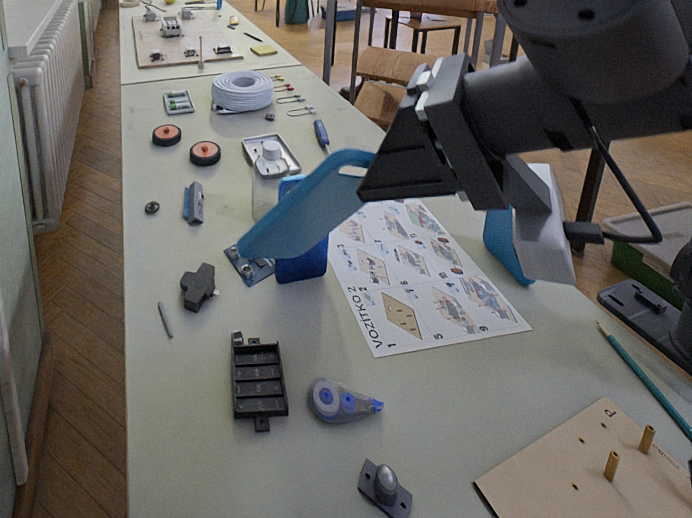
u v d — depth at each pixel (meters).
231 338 0.468
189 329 0.480
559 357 0.450
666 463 0.360
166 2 2.182
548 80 0.214
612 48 0.172
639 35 0.168
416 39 2.692
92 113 2.437
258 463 0.363
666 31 0.171
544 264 0.231
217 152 0.804
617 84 0.186
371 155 0.310
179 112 0.992
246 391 0.416
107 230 1.539
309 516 0.331
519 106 0.238
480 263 0.571
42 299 1.263
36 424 0.879
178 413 0.399
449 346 0.461
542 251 0.230
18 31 1.008
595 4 0.174
